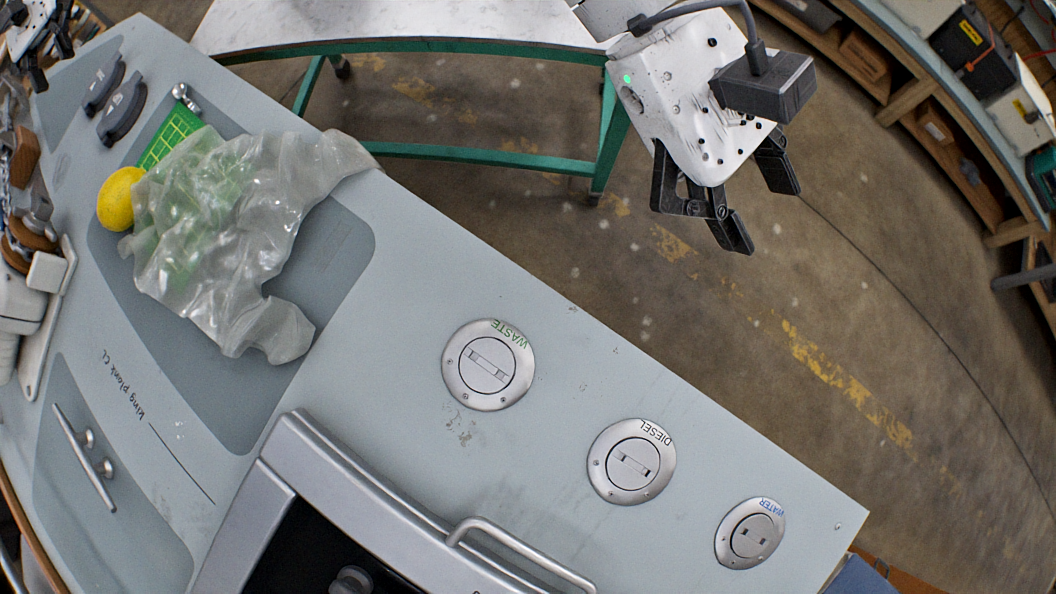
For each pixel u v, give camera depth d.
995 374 1.143
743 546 0.353
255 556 0.315
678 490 0.371
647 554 0.361
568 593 0.355
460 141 1.280
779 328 1.189
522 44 0.599
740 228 0.281
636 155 1.271
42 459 0.357
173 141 0.430
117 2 1.537
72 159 0.440
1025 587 0.880
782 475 0.370
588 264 1.220
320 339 0.394
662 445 0.374
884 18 0.922
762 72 0.188
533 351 0.392
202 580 0.306
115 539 0.346
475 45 0.613
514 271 0.403
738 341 1.185
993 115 0.856
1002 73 0.699
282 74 1.339
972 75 0.834
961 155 1.190
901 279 1.211
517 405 0.385
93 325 0.395
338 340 0.394
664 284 1.211
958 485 1.074
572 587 0.356
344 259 0.405
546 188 1.255
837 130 1.298
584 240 1.231
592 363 0.390
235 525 0.319
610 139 0.860
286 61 1.348
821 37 1.254
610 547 0.363
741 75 0.197
